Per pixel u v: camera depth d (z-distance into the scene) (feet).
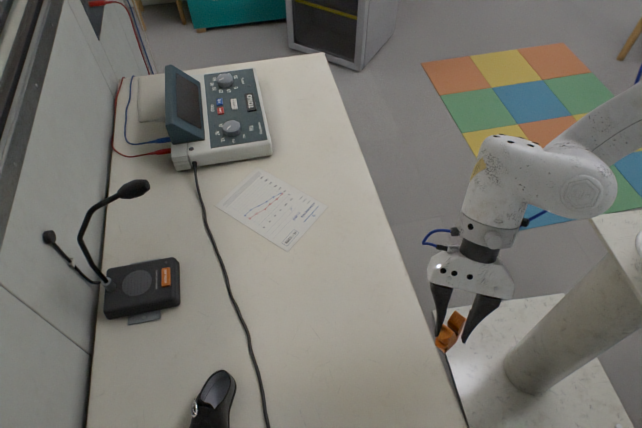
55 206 2.579
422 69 8.229
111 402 2.452
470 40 8.780
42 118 2.614
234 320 2.732
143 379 2.524
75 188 2.899
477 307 2.028
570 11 9.382
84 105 3.325
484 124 7.293
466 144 7.042
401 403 2.435
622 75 8.060
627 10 9.378
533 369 4.331
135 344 2.647
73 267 2.621
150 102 3.986
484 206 1.783
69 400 2.355
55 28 2.978
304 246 3.052
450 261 1.938
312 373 2.536
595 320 3.354
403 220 6.159
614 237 2.959
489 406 4.658
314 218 3.190
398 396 2.457
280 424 2.376
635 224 3.021
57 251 2.508
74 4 3.505
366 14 7.307
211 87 3.835
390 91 7.853
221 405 2.281
